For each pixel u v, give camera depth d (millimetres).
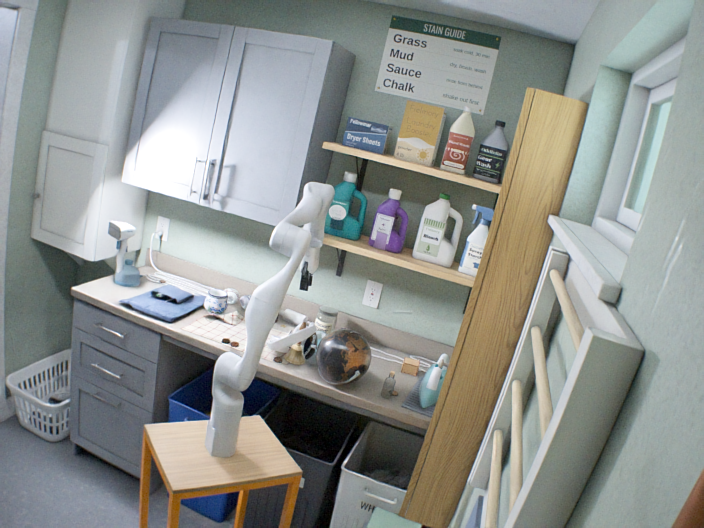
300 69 1994
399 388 2032
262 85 2045
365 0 2167
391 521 1866
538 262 1243
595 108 1128
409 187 2269
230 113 2100
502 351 1303
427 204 2262
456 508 1412
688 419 278
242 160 2123
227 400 1561
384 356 2296
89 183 2270
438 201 2107
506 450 902
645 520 285
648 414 343
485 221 2031
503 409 871
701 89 398
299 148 2042
